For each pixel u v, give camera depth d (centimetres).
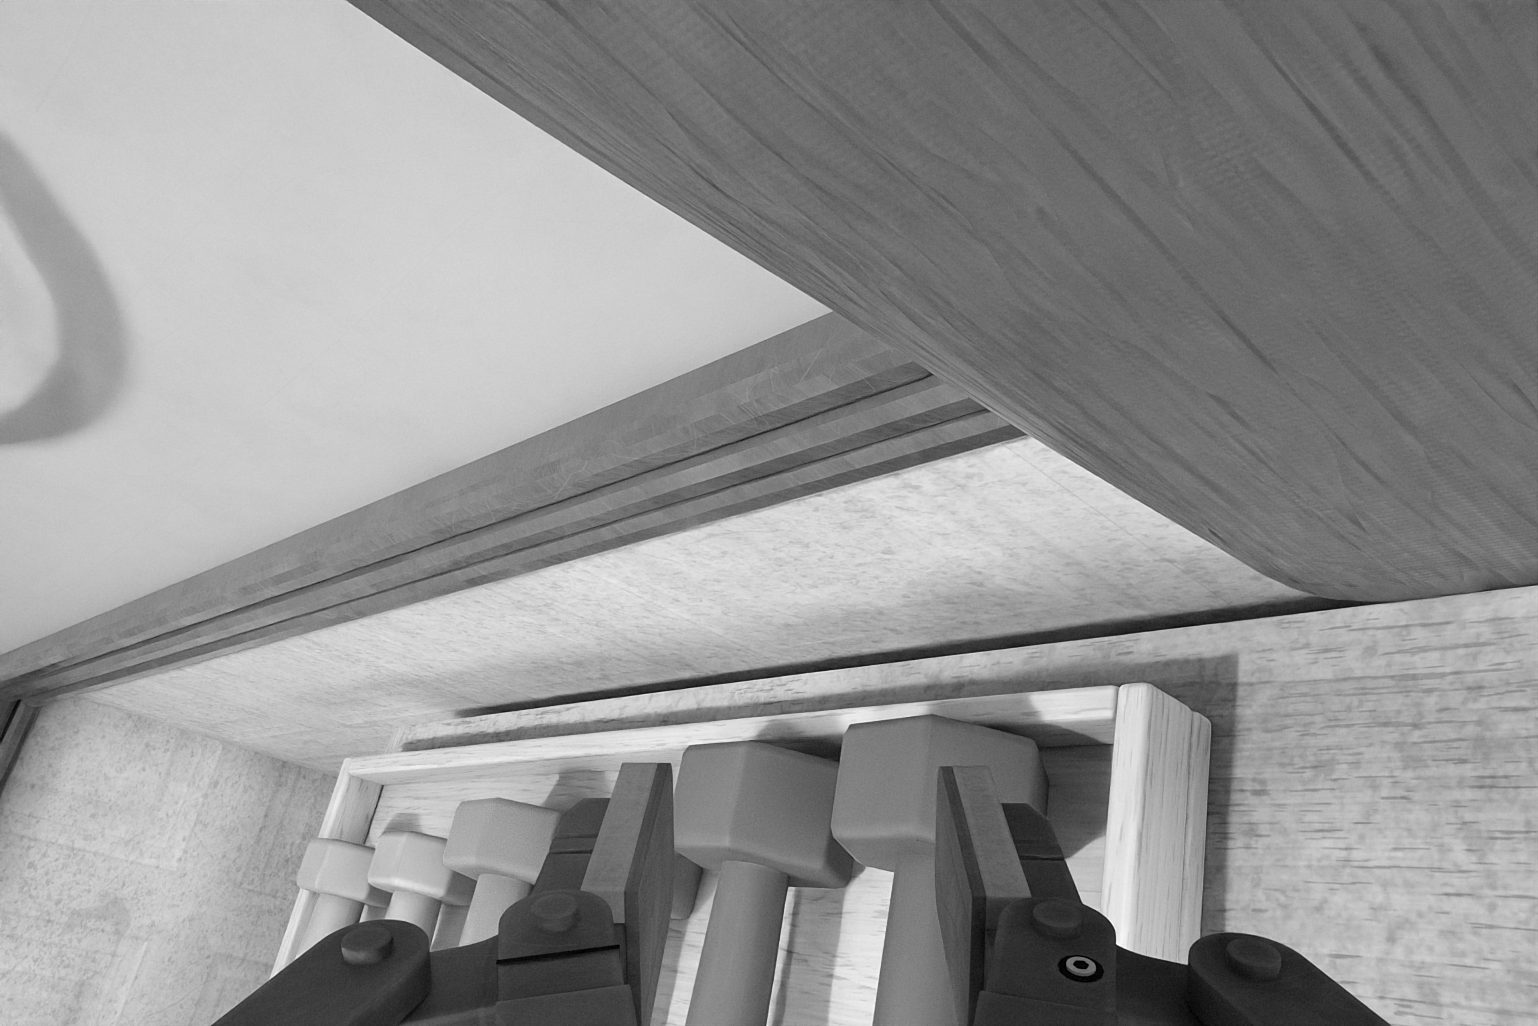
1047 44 13.5
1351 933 37.3
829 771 48.5
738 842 46.9
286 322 43.3
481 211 35.1
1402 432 18.2
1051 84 14.0
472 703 90.3
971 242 16.4
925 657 62.0
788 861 47.3
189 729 123.1
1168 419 19.2
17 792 114.2
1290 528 21.5
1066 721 42.8
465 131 32.1
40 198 39.3
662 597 61.6
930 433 37.5
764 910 48.2
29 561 78.0
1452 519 20.1
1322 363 17.3
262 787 128.0
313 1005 12.3
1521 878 34.8
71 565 77.1
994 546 48.5
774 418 38.0
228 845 125.0
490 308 39.8
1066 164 15.0
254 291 41.8
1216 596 48.7
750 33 14.1
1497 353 16.4
